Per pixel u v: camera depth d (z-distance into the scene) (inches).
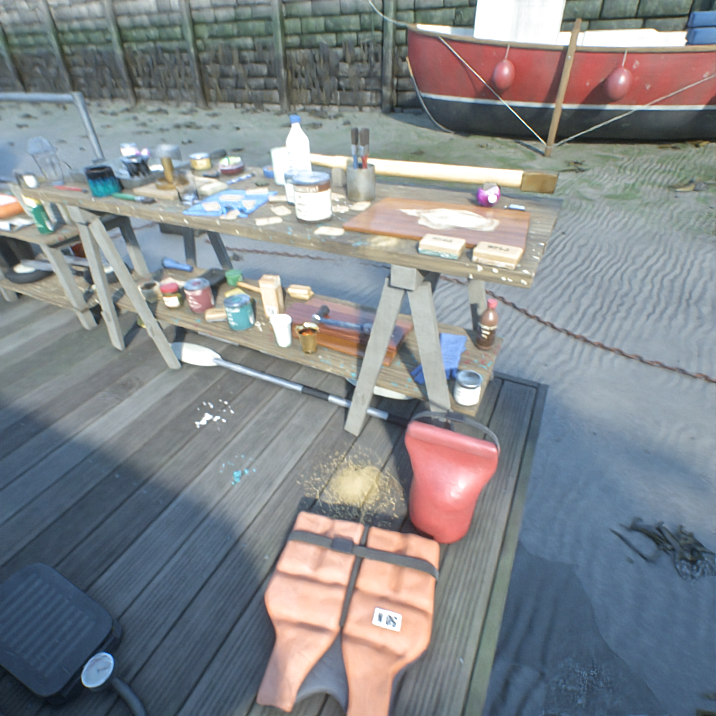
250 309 67.76
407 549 45.71
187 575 47.28
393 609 40.75
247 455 61.03
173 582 46.70
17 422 68.06
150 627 43.11
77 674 38.54
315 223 48.07
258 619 43.43
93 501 55.44
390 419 64.74
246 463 59.86
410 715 36.91
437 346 46.74
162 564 48.41
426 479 45.29
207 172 66.85
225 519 52.78
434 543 46.28
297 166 57.24
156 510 54.09
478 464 43.38
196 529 52.25
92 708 37.91
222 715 37.25
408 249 41.53
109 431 65.65
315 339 61.67
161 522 52.73
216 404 69.94
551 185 49.14
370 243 43.06
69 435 65.17
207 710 37.56
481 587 45.38
